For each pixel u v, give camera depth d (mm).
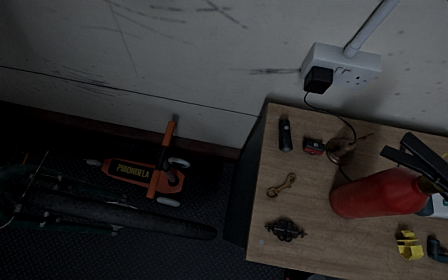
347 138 732
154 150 1567
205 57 722
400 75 640
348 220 664
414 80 647
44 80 1059
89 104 1214
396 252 646
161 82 896
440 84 643
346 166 708
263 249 634
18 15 701
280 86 784
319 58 578
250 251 631
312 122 742
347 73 598
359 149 724
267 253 631
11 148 1133
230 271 1387
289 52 640
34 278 1329
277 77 745
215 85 849
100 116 1342
